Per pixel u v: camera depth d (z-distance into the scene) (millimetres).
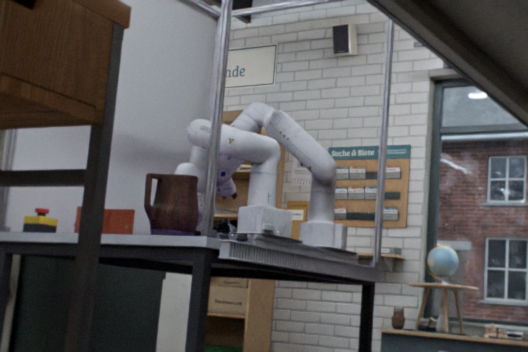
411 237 6023
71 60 1150
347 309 6179
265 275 3007
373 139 6311
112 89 1224
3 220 2468
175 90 3146
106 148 1211
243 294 6327
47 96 1113
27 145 2567
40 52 1102
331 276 2564
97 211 1193
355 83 6475
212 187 2066
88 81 1177
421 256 5982
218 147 2090
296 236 6350
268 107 2723
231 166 2671
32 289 2849
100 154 1200
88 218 1188
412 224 6034
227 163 2661
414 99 6195
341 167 6363
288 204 6579
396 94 6280
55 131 2659
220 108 2107
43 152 2617
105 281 3005
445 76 6149
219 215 6492
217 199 6926
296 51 6809
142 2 3007
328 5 6726
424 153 6079
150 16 3040
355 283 2703
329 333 6222
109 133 1217
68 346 1164
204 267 2050
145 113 3006
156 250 2135
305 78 6716
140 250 2164
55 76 1124
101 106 1203
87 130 2771
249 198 2380
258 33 7037
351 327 6140
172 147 3124
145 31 3016
